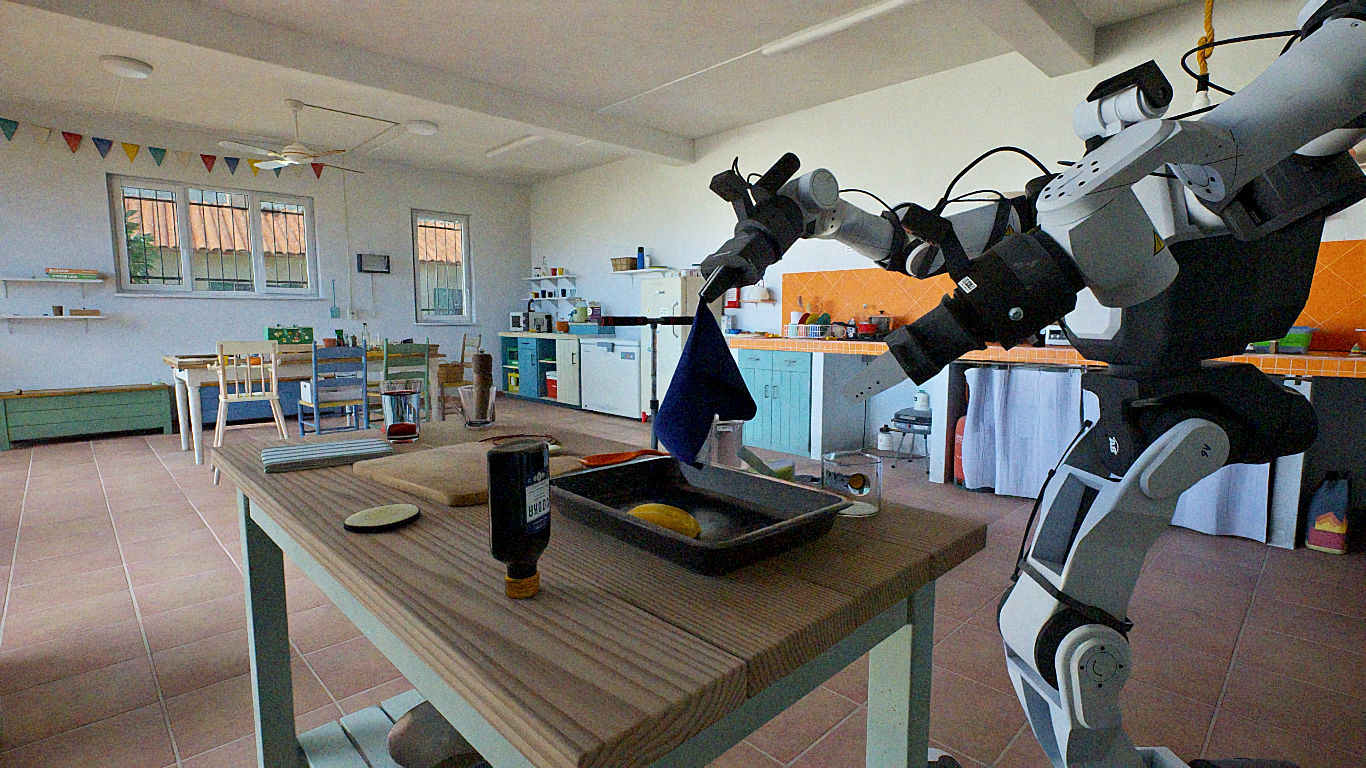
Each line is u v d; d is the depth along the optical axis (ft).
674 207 22.888
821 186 3.266
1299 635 7.394
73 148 18.924
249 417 21.440
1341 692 6.278
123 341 20.133
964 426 13.505
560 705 1.392
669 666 1.547
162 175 20.480
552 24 13.280
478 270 28.161
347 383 16.451
